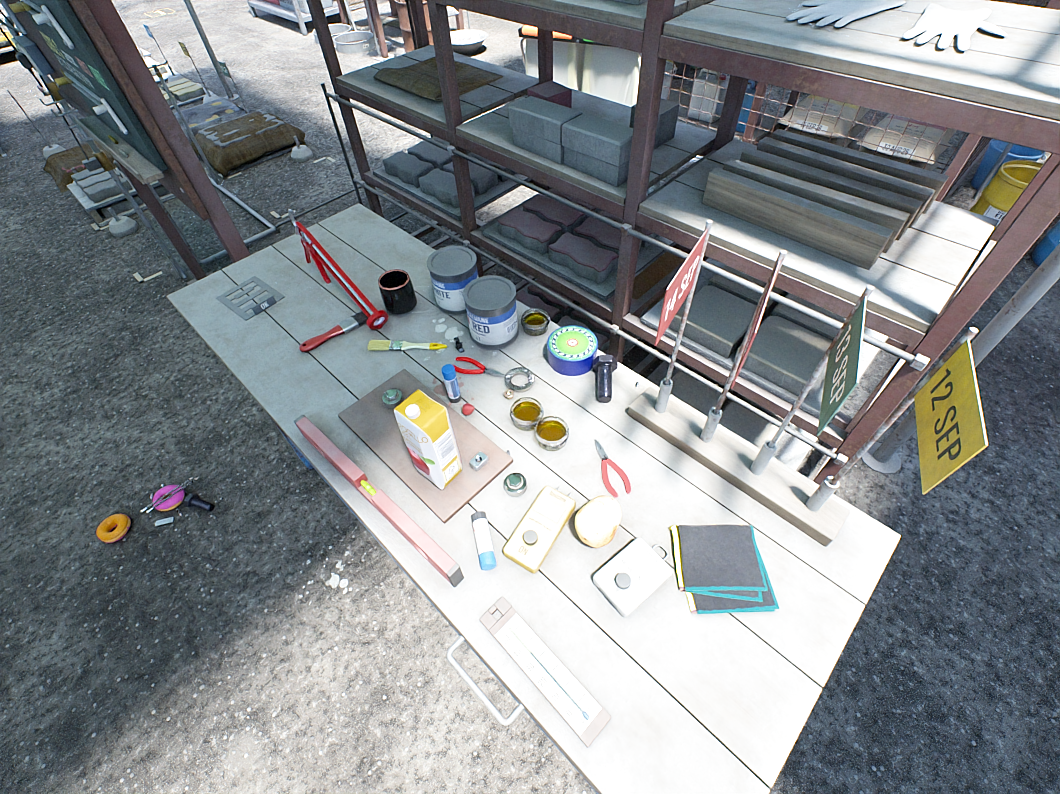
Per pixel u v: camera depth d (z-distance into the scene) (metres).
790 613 0.759
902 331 1.028
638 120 1.176
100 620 1.613
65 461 2.019
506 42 5.201
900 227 1.089
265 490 1.896
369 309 1.187
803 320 1.464
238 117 3.747
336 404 1.059
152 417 2.149
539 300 2.177
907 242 1.163
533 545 0.815
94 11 1.078
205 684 1.482
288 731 1.399
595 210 1.918
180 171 1.324
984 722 1.349
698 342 1.499
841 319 1.460
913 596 1.561
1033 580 1.577
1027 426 1.944
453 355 1.138
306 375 1.117
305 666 1.503
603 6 1.104
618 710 0.688
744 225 1.233
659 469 0.928
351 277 1.341
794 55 0.891
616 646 0.739
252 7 6.141
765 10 1.038
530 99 1.491
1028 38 0.871
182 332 2.493
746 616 0.759
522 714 1.402
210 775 1.342
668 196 1.334
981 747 1.315
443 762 1.340
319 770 1.339
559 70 2.843
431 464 0.835
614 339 1.713
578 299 1.727
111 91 1.186
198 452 2.021
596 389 1.057
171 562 1.728
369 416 1.020
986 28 0.887
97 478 1.961
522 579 0.808
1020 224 0.804
